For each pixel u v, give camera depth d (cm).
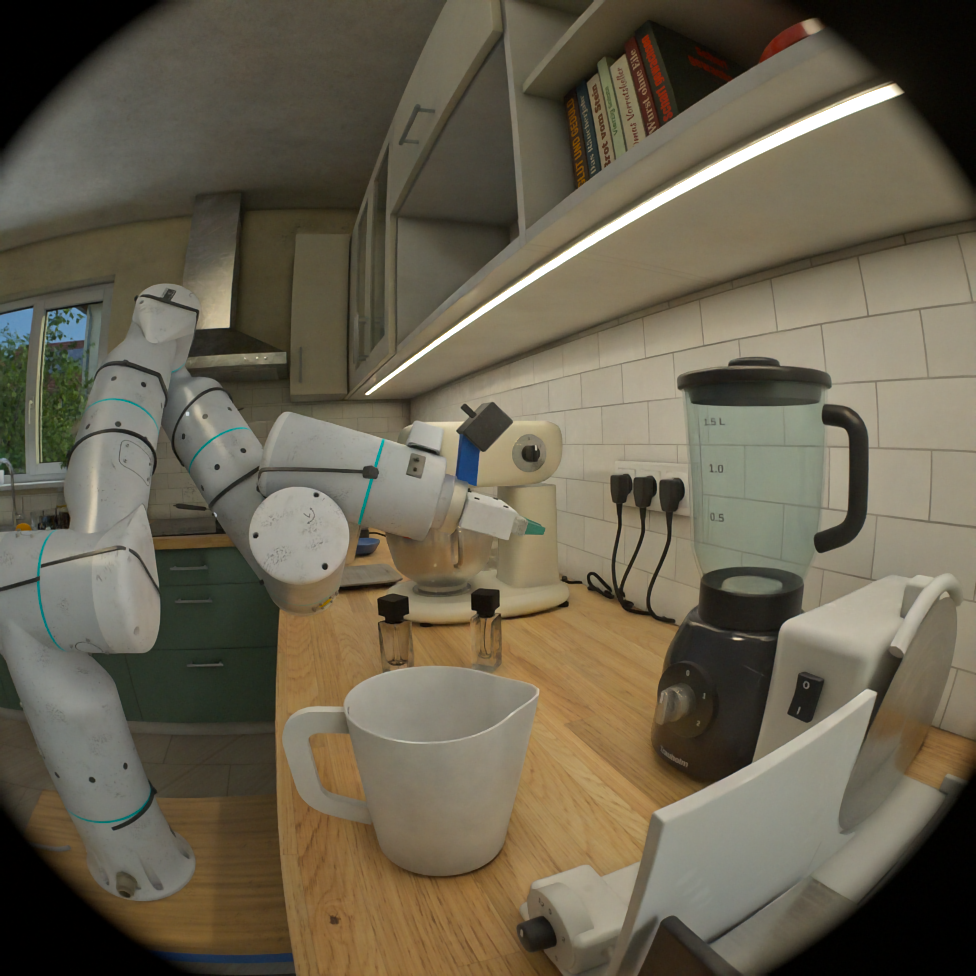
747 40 35.4
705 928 16.1
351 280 210.7
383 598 67.1
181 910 33.1
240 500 57.6
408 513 54.0
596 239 51.9
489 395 157.9
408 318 128.0
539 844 33.1
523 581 98.0
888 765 21.3
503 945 22.2
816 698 23.1
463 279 131.9
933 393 36.9
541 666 69.6
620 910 19.5
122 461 43.7
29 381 200.5
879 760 20.4
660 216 45.9
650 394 85.9
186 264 199.5
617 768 43.2
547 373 121.6
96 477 40.6
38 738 31.5
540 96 55.3
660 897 14.3
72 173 138.2
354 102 147.6
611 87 44.1
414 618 87.8
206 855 44.3
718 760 36.9
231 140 157.3
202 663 180.4
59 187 143.9
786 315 56.0
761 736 27.6
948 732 31.4
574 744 48.5
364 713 35.4
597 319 94.8
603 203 44.0
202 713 180.3
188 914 32.9
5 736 134.1
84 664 38.4
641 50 37.6
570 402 112.4
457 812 28.6
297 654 73.8
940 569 36.5
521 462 95.8
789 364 56.8
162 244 213.8
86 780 32.9
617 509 92.3
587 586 109.3
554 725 52.9
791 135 25.2
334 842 32.9
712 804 14.4
